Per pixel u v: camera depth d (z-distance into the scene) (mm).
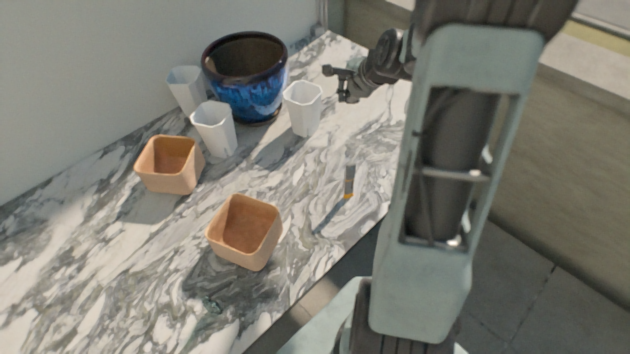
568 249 1588
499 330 1410
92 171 1001
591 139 1227
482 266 1584
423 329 346
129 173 992
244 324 724
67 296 770
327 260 809
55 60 835
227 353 690
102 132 1029
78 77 895
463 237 316
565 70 1143
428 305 320
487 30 217
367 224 866
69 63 861
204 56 961
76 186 968
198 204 918
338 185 944
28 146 900
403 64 498
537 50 218
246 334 712
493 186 265
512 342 1379
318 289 1541
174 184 883
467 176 271
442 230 301
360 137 1055
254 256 722
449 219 296
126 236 863
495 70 226
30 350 700
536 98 1288
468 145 263
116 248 843
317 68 1285
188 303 755
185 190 905
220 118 1002
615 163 1214
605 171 1256
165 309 748
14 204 935
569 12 200
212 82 924
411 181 304
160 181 880
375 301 341
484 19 215
